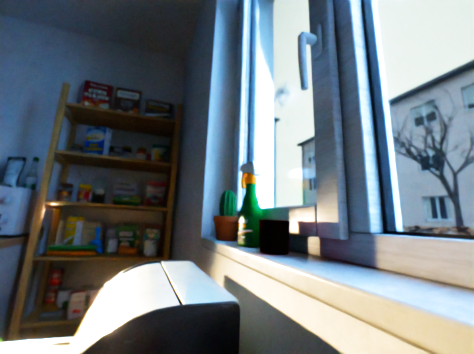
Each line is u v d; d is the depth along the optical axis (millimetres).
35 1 1685
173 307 325
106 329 317
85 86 1775
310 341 296
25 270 1278
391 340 204
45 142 1740
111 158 1532
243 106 951
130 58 2073
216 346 333
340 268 349
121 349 294
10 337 1204
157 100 1897
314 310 296
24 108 1738
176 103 2132
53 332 1544
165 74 2151
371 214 378
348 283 260
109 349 290
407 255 314
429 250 290
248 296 472
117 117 1670
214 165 970
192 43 1898
